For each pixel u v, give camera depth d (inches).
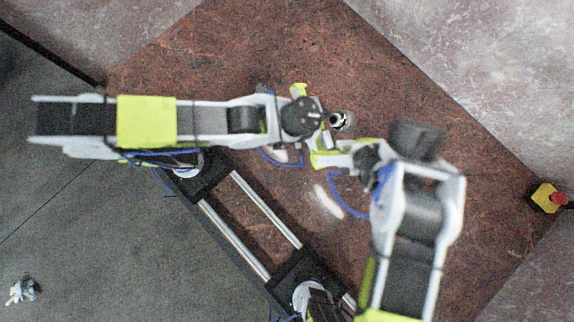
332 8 34.04
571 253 24.72
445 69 29.57
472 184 29.80
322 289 23.59
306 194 29.62
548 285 24.08
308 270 26.59
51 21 23.00
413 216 8.92
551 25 19.08
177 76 32.28
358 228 28.92
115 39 29.20
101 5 25.19
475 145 30.64
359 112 31.40
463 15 23.70
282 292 26.21
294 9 34.01
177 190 29.82
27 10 21.03
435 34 27.37
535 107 24.48
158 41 33.18
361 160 13.69
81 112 11.76
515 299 25.50
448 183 9.87
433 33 27.47
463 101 30.80
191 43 33.11
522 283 26.26
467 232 28.82
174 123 13.01
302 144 30.68
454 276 27.97
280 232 28.86
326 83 32.09
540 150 27.28
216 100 31.69
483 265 28.17
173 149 20.68
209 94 31.84
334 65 32.53
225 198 29.54
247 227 28.96
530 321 22.83
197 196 28.56
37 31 22.77
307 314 18.26
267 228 28.94
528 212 29.20
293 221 29.07
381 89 31.94
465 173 30.03
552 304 22.51
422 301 9.10
